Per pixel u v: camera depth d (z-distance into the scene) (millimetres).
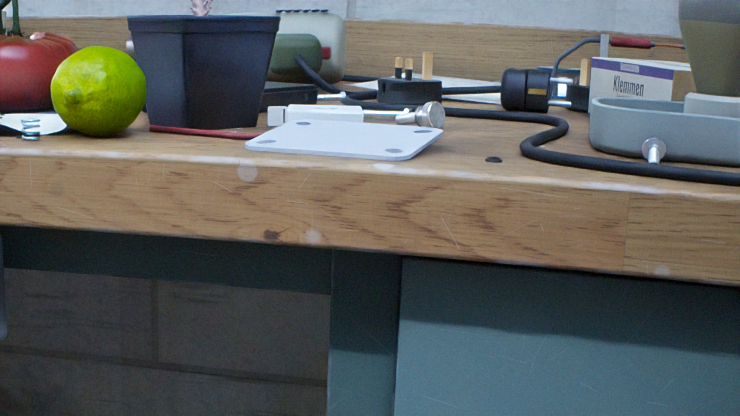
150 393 1519
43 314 1530
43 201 661
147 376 1512
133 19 743
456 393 657
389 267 662
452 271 633
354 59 1237
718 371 606
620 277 607
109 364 1523
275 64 1000
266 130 749
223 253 697
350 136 664
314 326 1419
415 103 938
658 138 651
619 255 574
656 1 1173
